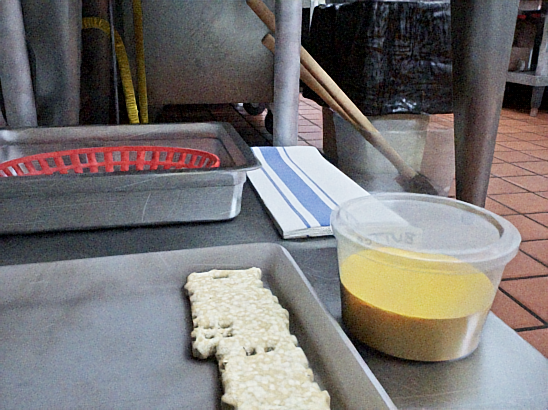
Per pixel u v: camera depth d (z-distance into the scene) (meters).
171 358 0.317
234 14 1.862
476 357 0.323
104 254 0.461
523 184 1.524
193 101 1.936
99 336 0.339
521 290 0.912
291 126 0.807
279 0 0.749
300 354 0.302
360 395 0.265
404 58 1.445
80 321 0.356
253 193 0.631
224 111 2.736
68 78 0.913
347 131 1.602
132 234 0.505
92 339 0.336
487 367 0.314
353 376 0.275
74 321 0.355
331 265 0.445
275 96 0.800
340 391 0.283
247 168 0.500
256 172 0.692
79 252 0.465
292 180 0.654
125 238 0.496
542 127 2.388
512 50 2.810
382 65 1.430
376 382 0.261
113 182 0.489
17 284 0.380
